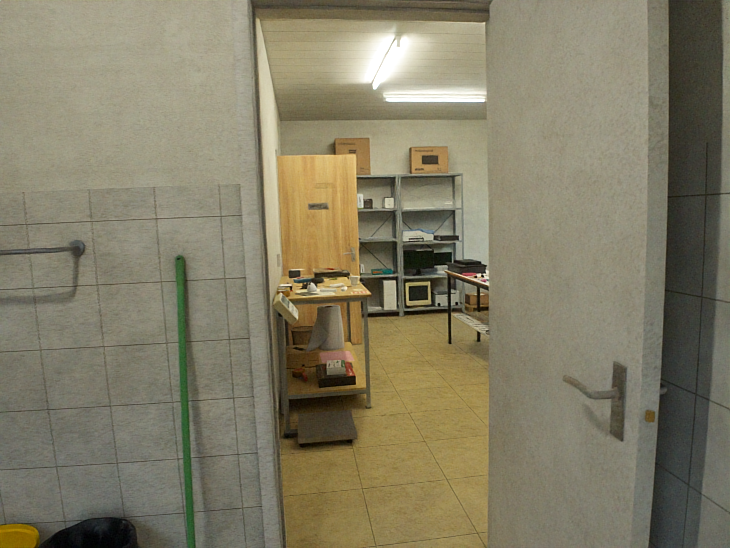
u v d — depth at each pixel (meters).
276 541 1.626
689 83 0.902
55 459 1.512
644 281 0.816
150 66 1.423
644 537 0.873
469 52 4.076
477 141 7.006
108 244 1.463
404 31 3.571
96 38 1.394
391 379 4.079
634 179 0.831
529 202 1.299
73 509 1.537
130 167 1.447
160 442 1.550
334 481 2.493
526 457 1.385
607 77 0.894
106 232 1.459
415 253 6.725
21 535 1.479
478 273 4.704
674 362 0.983
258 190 1.504
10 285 1.438
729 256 0.837
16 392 1.474
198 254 1.502
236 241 1.512
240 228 1.510
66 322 1.472
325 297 3.319
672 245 0.976
